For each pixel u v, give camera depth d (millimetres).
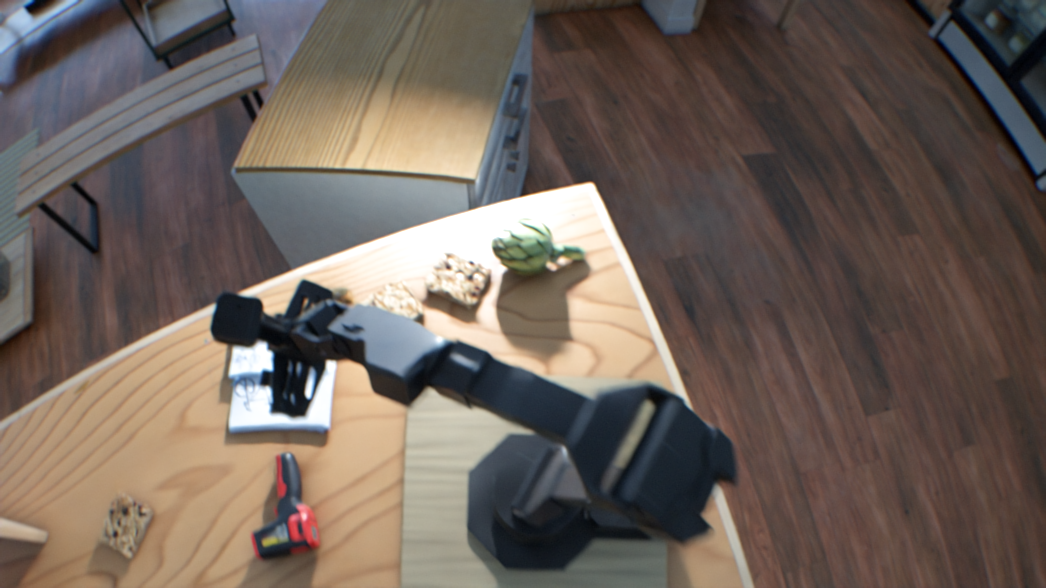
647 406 857
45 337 1850
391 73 1095
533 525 768
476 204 1184
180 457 860
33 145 1866
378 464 864
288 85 1092
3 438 855
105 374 861
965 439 1895
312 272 871
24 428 856
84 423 859
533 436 844
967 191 1935
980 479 1892
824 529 1874
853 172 1921
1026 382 1910
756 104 1922
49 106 1882
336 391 866
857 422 1887
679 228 1896
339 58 1095
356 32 1099
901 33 1968
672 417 410
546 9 1892
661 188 1900
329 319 506
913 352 1900
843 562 1872
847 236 1909
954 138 1945
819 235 1907
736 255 1897
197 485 859
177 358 864
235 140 1883
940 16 1814
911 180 1927
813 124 1925
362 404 866
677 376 875
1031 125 1724
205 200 1874
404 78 1095
